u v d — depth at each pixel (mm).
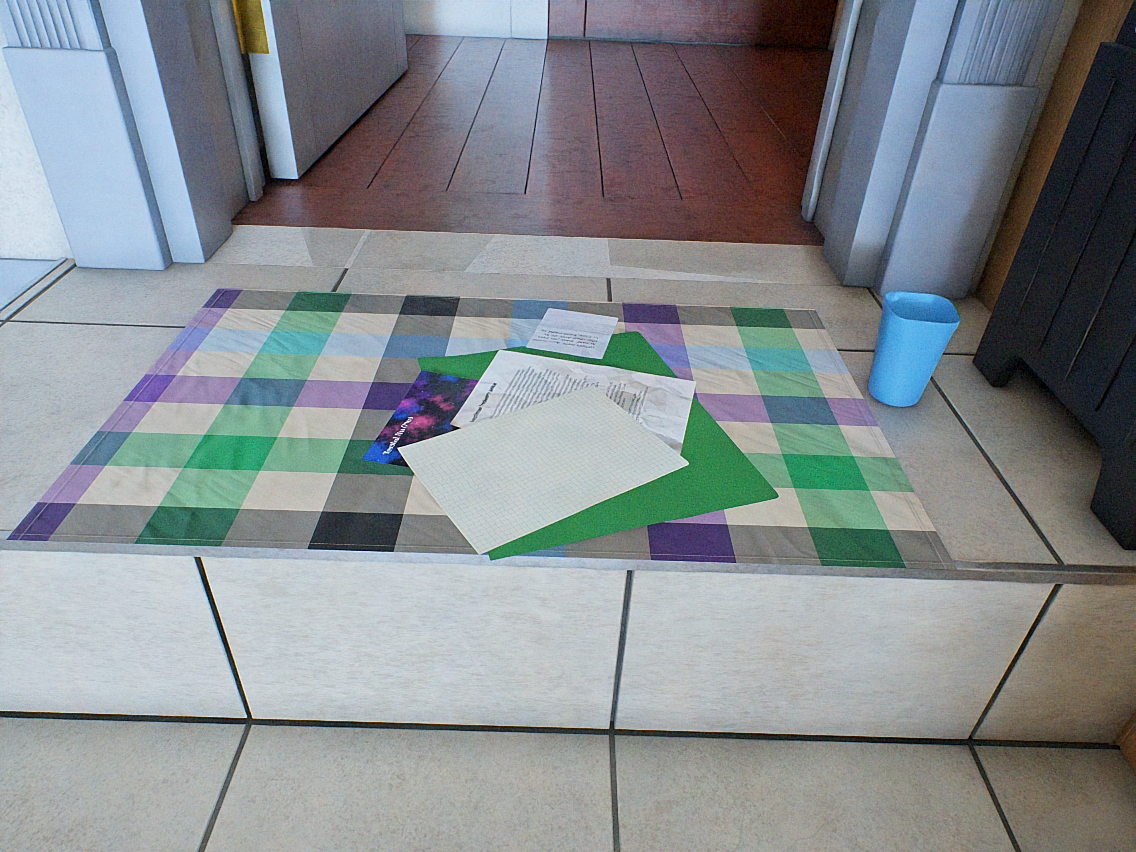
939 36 837
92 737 705
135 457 673
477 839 643
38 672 687
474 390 772
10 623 650
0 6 813
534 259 1043
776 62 2201
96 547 593
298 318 885
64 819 645
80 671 685
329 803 663
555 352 840
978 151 881
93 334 843
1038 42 823
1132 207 623
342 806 662
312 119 1297
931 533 628
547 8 2318
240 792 669
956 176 897
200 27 1004
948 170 894
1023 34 823
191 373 784
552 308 926
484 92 1796
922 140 880
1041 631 643
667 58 2194
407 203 1196
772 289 992
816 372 827
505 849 637
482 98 1752
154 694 703
